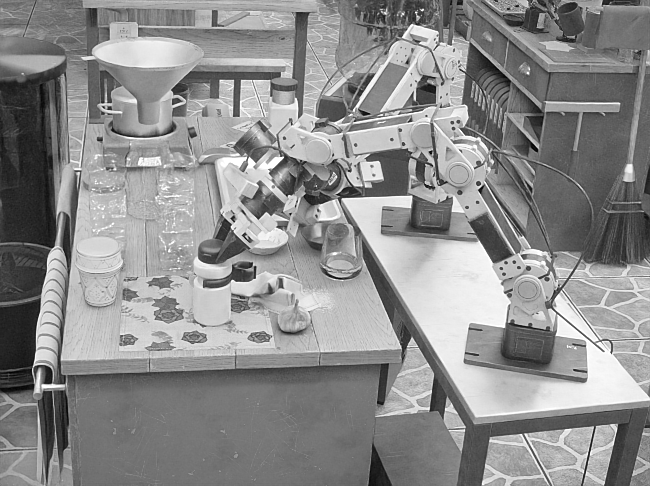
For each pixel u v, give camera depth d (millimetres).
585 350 1820
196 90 5717
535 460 2934
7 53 2850
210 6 2532
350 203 2353
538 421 1676
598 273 4017
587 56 3895
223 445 1866
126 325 1821
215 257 1778
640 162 4046
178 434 1839
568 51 3939
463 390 1702
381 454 2396
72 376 1751
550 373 1749
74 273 1981
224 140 2668
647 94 3920
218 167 2438
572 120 3916
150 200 2305
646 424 3100
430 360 1838
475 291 2013
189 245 2119
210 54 2723
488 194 1729
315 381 1837
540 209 4066
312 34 6935
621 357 3466
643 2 3857
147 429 1824
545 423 1681
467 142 1685
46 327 1946
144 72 2012
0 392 3064
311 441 1894
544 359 1766
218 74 3252
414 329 1916
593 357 1820
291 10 2570
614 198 3965
